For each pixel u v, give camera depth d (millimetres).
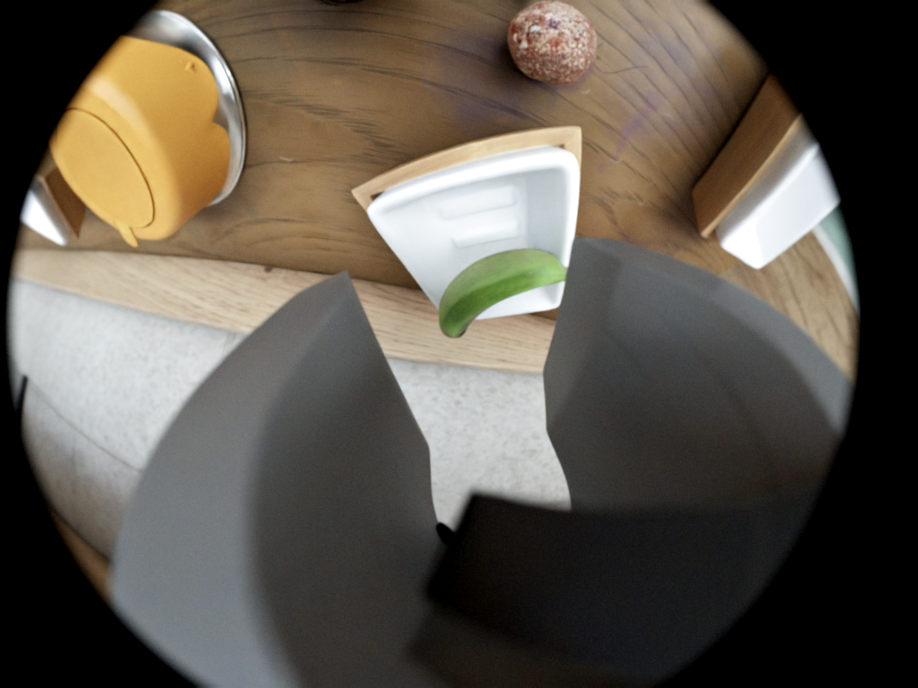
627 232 126
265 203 119
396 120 81
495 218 114
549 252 109
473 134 87
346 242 162
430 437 189
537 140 60
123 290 109
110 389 86
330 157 97
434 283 135
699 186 67
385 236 96
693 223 97
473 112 77
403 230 100
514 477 194
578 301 51
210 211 113
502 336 231
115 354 99
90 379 72
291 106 66
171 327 140
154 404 110
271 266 184
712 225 63
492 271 106
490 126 82
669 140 58
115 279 105
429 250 122
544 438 220
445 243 133
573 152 61
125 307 113
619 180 92
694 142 50
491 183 94
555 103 65
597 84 50
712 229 65
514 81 60
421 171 77
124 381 98
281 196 117
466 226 121
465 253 142
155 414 107
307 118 74
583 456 52
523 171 64
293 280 185
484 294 111
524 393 234
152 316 133
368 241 162
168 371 127
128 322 116
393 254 176
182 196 59
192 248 145
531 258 100
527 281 103
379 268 193
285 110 67
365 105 73
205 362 146
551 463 211
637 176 86
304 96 63
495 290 108
